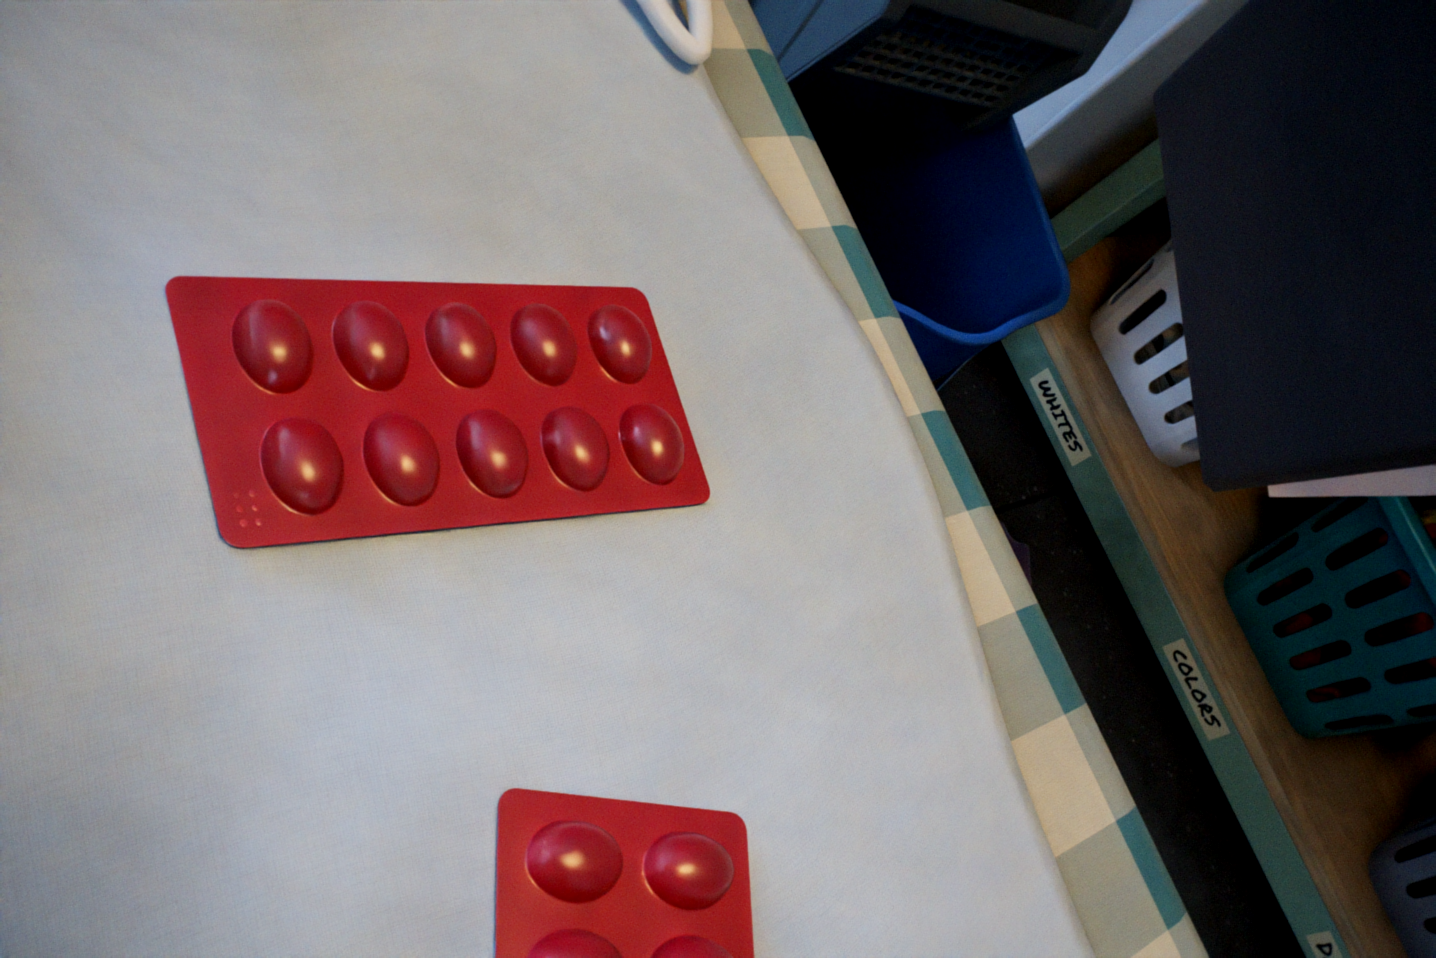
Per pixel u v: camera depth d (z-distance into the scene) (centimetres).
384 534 23.8
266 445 22.7
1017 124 155.4
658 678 25.7
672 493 27.4
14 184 22.6
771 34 115.5
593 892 22.8
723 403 29.4
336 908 20.7
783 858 25.7
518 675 24.1
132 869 19.4
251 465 22.6
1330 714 162.7
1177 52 146.1
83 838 19.2
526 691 24.1
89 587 20.6
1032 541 172.7
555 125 29.9
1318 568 159.2
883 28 106.8
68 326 22.0
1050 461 181.0
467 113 28.6
